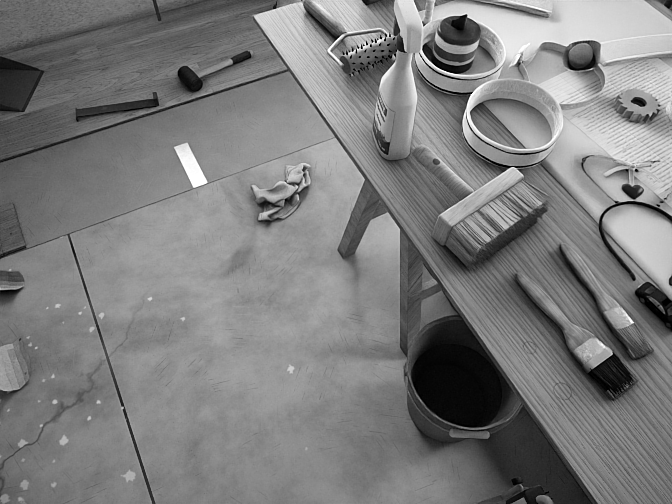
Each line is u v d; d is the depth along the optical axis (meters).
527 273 0.862
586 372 0.773
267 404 1.501
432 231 0.900
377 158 0.982
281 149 2.003
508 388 1.357
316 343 1.601
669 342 0.805
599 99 1.080
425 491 1.393
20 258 1.727
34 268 1.709
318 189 1.910
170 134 2.027
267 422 1.475
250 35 2.339
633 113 1.035
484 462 1.435
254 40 2.322
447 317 1.365
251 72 2.213
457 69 1.100
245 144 2.011
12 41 2.218
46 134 2.000
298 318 1.643
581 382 0.768
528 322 0.816
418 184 0.952
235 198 1.879
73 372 1.534
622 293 0.847
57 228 1.789
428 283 1.403
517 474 1.422
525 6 1.218
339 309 1.663
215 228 1.810
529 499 1.182
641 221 0.922
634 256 0.883
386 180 0.955
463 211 0.848
